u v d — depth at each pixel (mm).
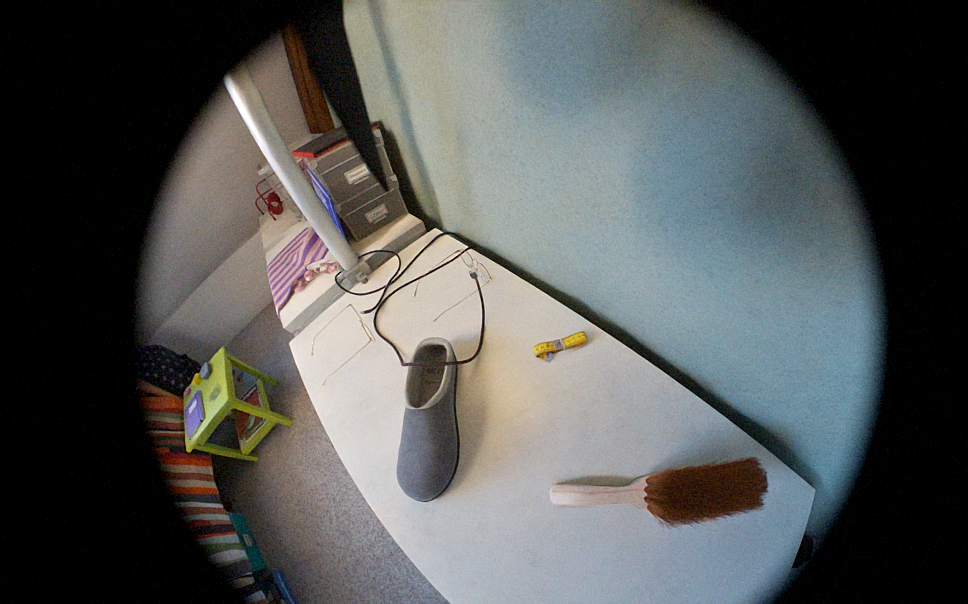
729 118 140
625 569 236
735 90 119
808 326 188
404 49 296
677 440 324
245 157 697
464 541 274
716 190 196
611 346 420
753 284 224
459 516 292
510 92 271
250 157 722
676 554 235
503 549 266
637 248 325
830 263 137
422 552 264
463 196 536
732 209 196
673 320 360
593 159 276
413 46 282
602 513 283
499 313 473
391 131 527
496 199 467
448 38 243
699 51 114
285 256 660
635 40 140
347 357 440
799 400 240
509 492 308
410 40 274
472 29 216
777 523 218
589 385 386
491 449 342
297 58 441
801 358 213
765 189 156
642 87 174
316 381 414
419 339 453
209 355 1089
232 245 1009
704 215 224
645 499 266
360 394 397
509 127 320
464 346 439
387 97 430
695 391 420
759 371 280
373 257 614
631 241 325
